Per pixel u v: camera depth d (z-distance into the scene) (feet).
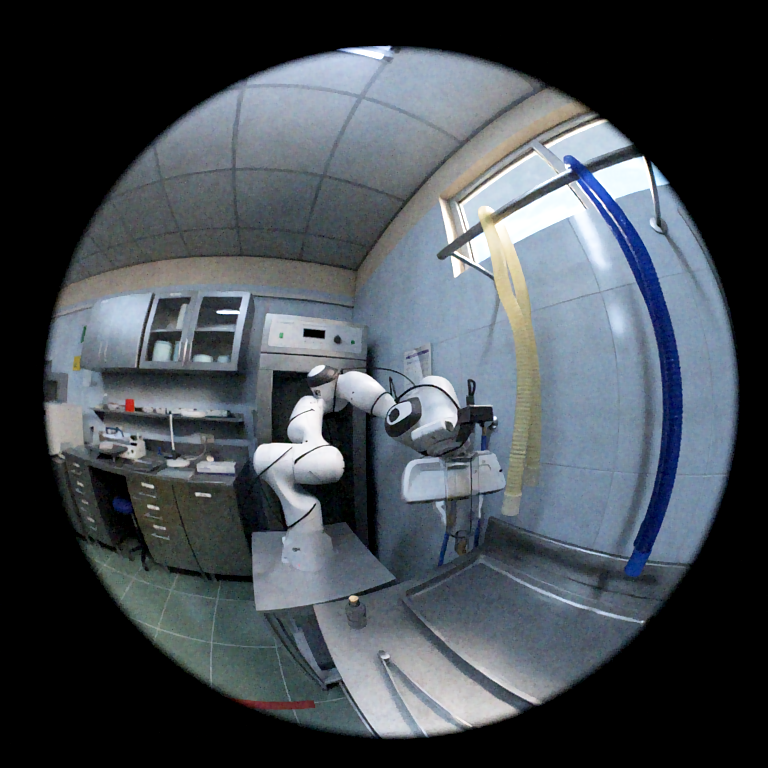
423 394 1.495
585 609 0.401
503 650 0.401
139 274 2.487
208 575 2.348
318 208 3.423
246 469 4.161
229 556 2.544
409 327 3.314
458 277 2.304
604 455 0.906
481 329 2.040
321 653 1.148
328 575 1.386
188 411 3.197
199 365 3.292
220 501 2.716
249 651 0.910
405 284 3.455
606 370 0.937
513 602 0.789
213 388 4.209
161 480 2.037
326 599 1.069
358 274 6.090
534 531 1.291
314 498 1.681
